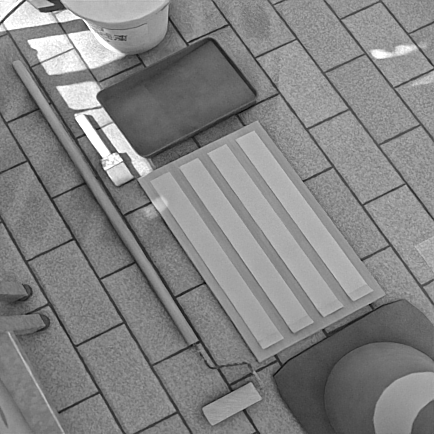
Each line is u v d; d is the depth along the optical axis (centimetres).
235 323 105.4
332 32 120.7
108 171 112.1
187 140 115.0
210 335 106.0
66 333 106.1
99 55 119.4
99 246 109.9
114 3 100.8
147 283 108.3
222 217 109.9
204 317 106.8
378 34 120.6
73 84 117.9
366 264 109.1
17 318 91.7
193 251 108.5
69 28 120.9
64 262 109.2
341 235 109.2
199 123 114.4
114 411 102.9
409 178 113.1
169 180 111.6
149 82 117.2
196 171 112.0
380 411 80.5
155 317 106.8
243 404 99.4
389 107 116.7
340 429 98.1
